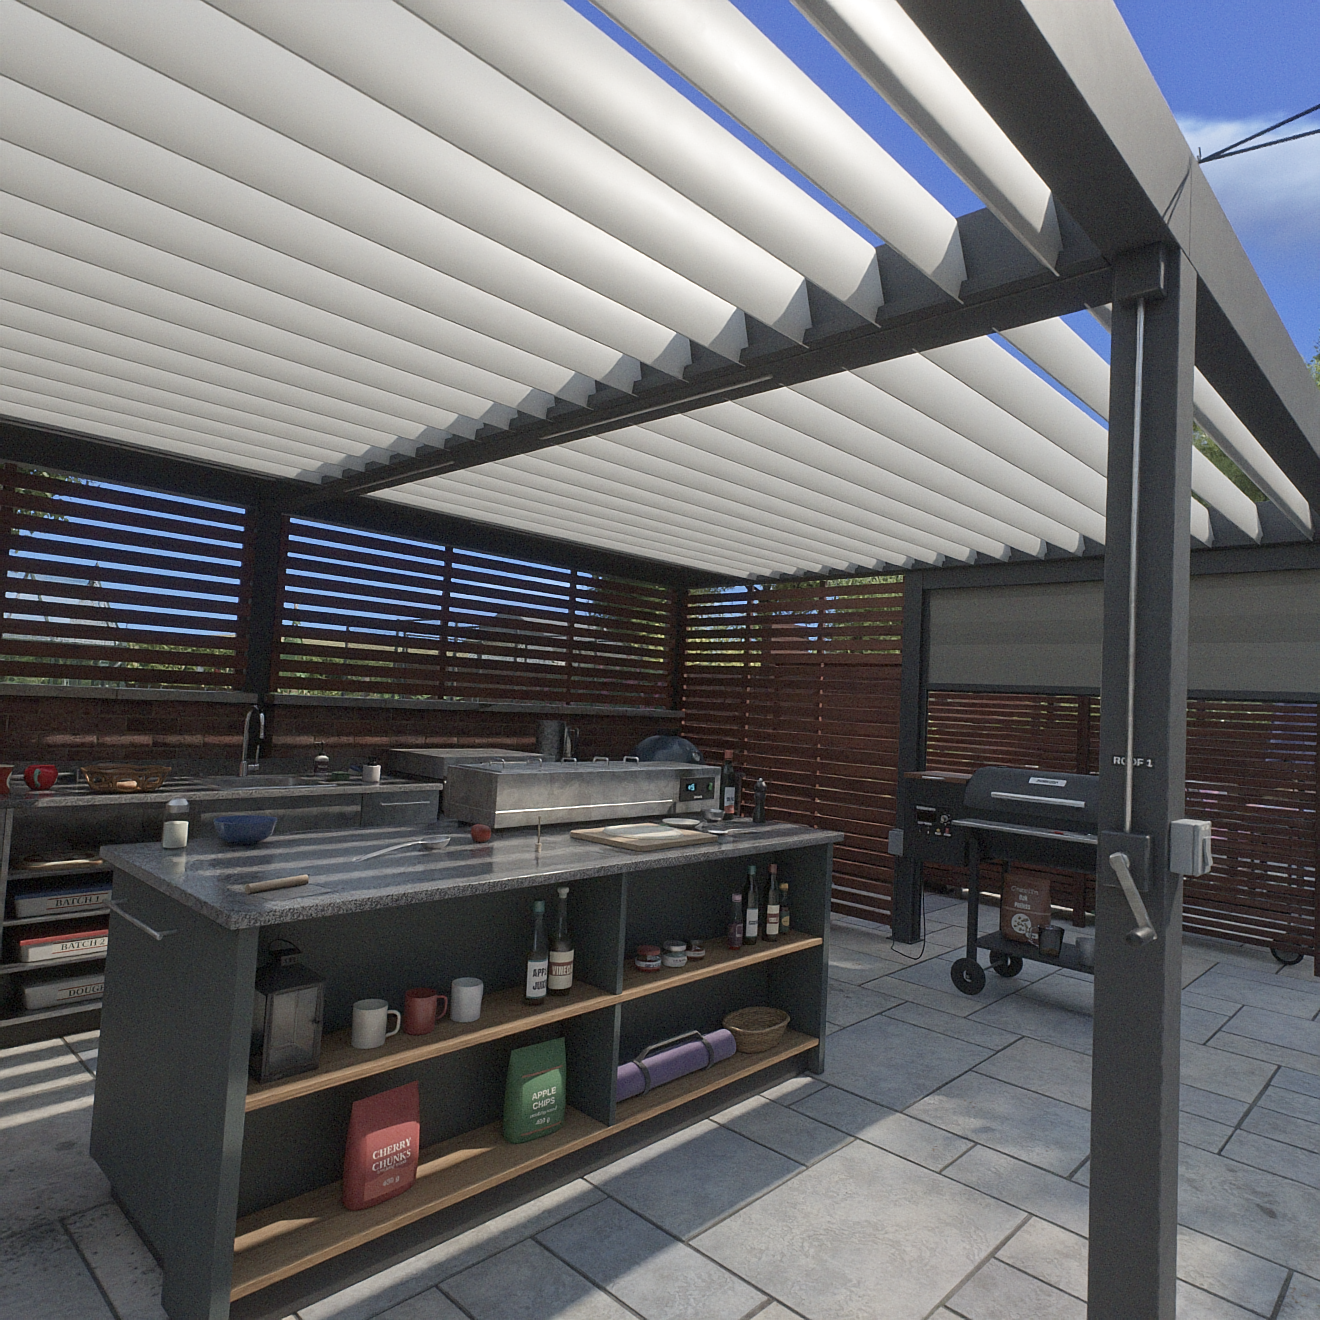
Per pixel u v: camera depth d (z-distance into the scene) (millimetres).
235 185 1806
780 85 1462
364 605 5038
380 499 4380
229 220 1790
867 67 1255
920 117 1365
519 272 2069
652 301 2090
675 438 3052
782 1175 2647
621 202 1746
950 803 4642
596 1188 2533
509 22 1303
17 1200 2336
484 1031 2287
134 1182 2139
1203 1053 3830
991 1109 3167
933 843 4691
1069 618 4938
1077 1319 2083
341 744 4846
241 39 1429
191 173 1743
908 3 1127
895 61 1302
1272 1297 2206
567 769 3227
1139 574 1672
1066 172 1455
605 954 2660
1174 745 1643
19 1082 3001
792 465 3552
